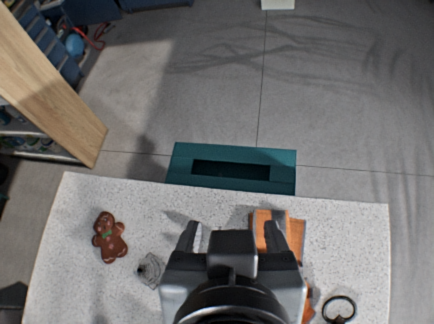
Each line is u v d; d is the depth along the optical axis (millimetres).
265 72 1764
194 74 1863
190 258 145
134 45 2179
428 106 1435
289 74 1723
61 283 406
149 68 1984
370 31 1831
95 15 2434
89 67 2159
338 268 353
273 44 1890
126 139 1691
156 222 434
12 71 936
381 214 375
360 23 1891
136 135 1691
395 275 1055
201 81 1818
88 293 392
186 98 1766
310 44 1837
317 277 353
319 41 1841
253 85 1724
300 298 115
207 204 435
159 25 2264
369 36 1804
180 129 1652
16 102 989
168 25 2237
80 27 2456
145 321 360
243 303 92
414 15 1884
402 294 1005
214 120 1641
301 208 405
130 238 428
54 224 463
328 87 1623
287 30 1950
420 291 986
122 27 2380
